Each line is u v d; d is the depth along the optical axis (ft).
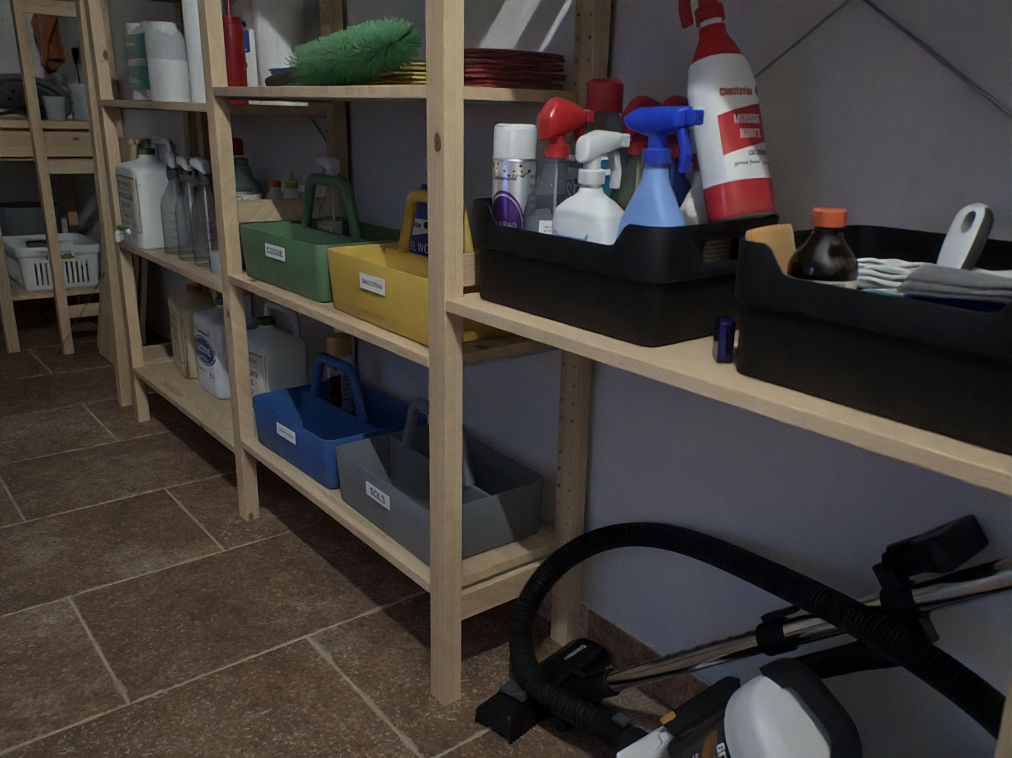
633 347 3.272
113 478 7.458
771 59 3.649
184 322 8.124
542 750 4.399
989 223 2.735
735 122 3.227
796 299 2.687
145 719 4.572
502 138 3.769
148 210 7.654
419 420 5.996
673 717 3.791
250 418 6.547
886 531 3.597
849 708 3.889
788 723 3.209
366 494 5.217
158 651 5.130
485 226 3.862
